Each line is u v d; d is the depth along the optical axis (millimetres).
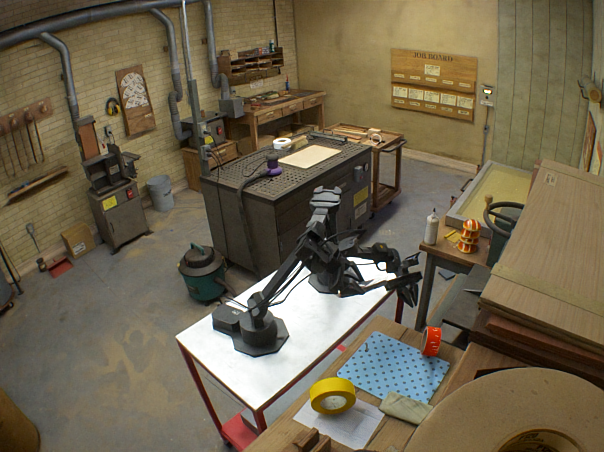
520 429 182
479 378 225
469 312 1347
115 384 2160
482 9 3582
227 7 4405
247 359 1235
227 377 1168
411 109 4865
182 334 1347
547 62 2112
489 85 4022
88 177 3285
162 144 4390
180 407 2033
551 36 1989
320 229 1076
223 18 4428
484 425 192
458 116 4456
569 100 2121
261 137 5093
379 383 1134
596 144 1409
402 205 4055
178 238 3760
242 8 4597
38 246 3394
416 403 1032
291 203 2572
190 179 4706
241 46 4834
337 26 5013
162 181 4390
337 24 4996
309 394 1125
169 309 2830
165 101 4223
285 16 5259
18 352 2324
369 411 1047
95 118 3568
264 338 1264
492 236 1622
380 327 1360
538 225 459
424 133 4958
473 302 1392
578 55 1907
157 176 4347
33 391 2009
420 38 4323
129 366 2308
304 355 1239
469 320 1310
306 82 5867
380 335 1320
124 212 3538
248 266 2966
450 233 1960
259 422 1095
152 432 1858
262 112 4619
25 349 2363
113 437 1793
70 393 2049
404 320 2581
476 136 4459
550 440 178
